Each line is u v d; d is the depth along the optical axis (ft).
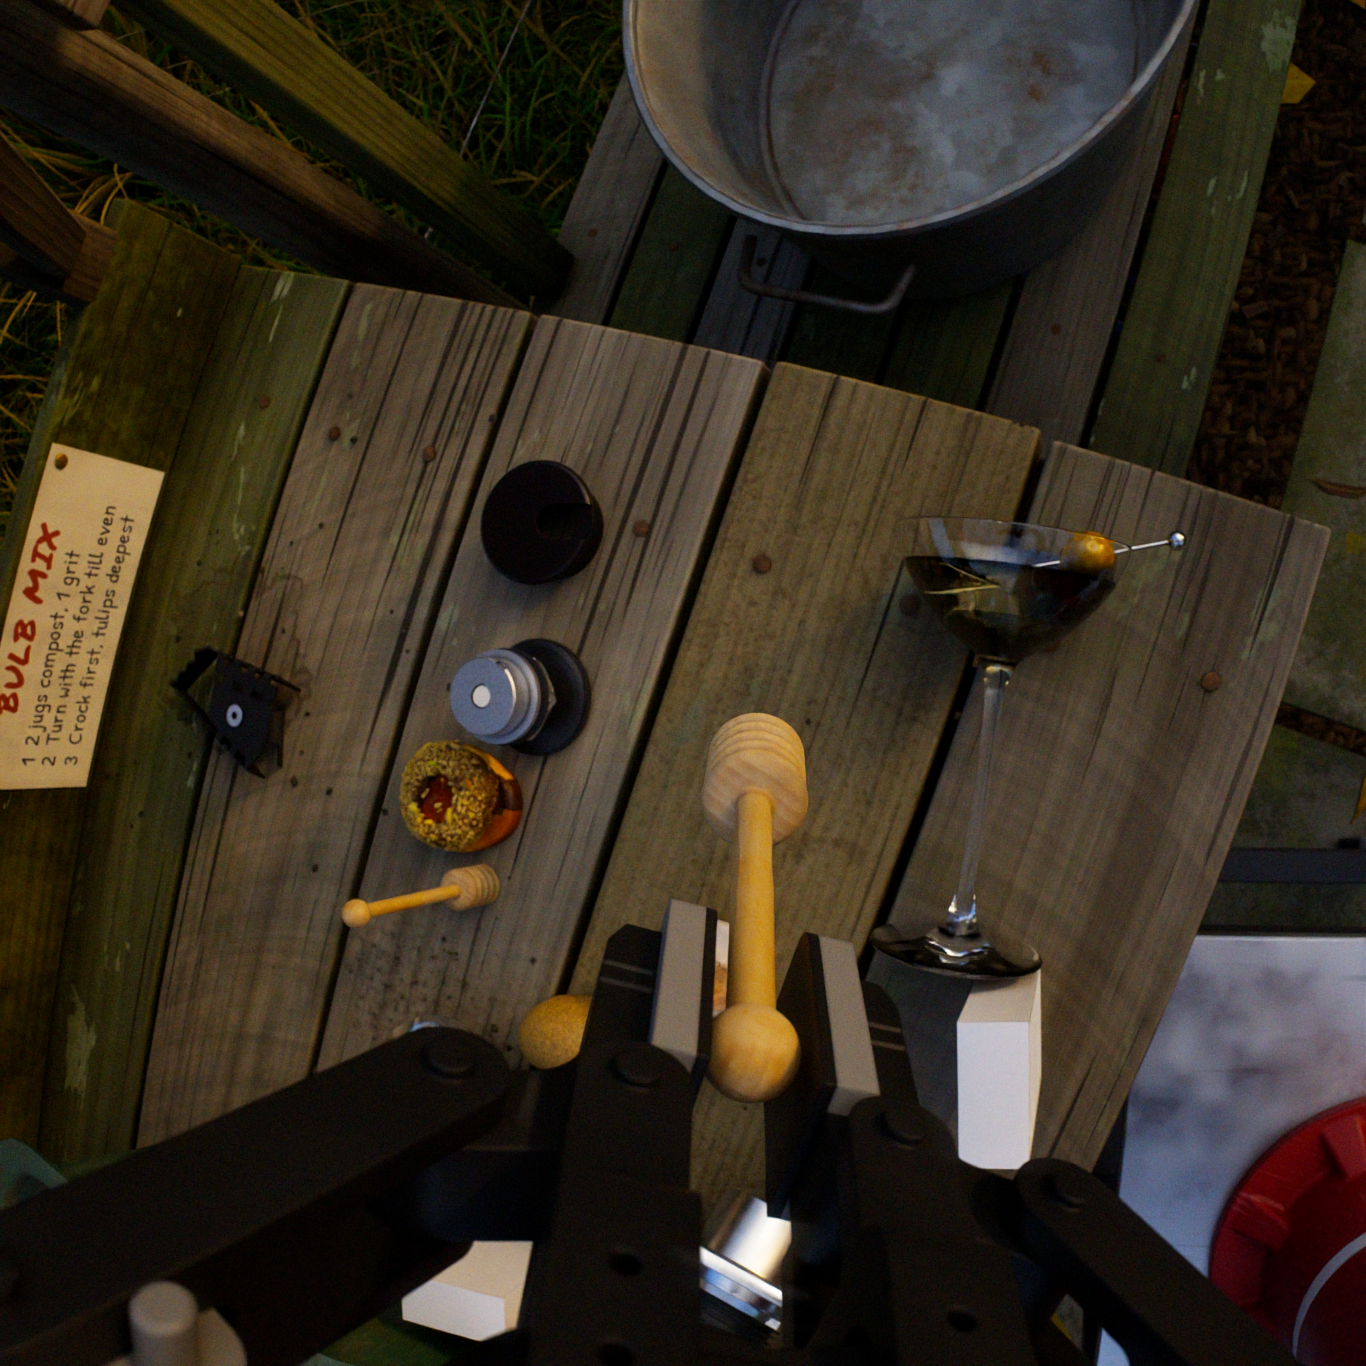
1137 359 2.441
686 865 1.599
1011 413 2.541
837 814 1.527
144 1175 0.234
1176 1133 1.777
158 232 1.722
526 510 1.606
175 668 1.958
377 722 1.788
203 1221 0.228
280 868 1.856
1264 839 3.765
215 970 1.910
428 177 2.266
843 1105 0.372
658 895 1.612
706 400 1.606
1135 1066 1.379
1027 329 2.530
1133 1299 0.287
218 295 1.916
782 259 2.742
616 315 2.898
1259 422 3.806
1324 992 1.702
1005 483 1.460
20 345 6.186
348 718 1.809
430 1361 1.345
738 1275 1.321
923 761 1.489
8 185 1.123
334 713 1.820
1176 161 2.405
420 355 1.785
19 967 1.956
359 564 1.811
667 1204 0.265
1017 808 1.445
